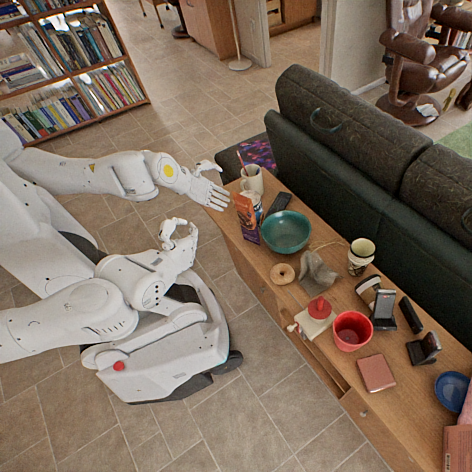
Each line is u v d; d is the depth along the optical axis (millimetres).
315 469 1144
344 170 802
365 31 2125
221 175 1557
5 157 614
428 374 691
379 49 2317
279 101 943
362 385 686
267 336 1436
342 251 888
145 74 2923
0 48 3453
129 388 1078
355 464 1145
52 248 570
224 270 1652
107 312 388
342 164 810
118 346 965
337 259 874
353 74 2346
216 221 979
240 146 1487
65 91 2348
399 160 684
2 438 1260
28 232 528
